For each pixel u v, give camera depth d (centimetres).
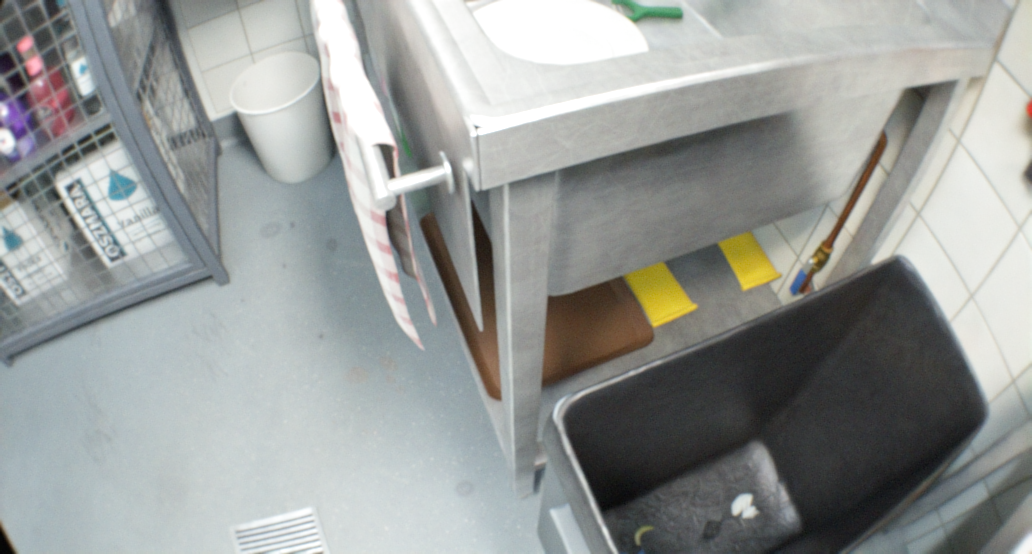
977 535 62.7
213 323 127.3
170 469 106.1
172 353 122.3
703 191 53.5
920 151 61.1
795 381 89.5
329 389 119.1
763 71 36.5
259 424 113.9
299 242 140.7
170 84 138.0
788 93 39.3
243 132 161.8
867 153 60.8
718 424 89.4
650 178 48.6
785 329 64.6
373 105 47.7
